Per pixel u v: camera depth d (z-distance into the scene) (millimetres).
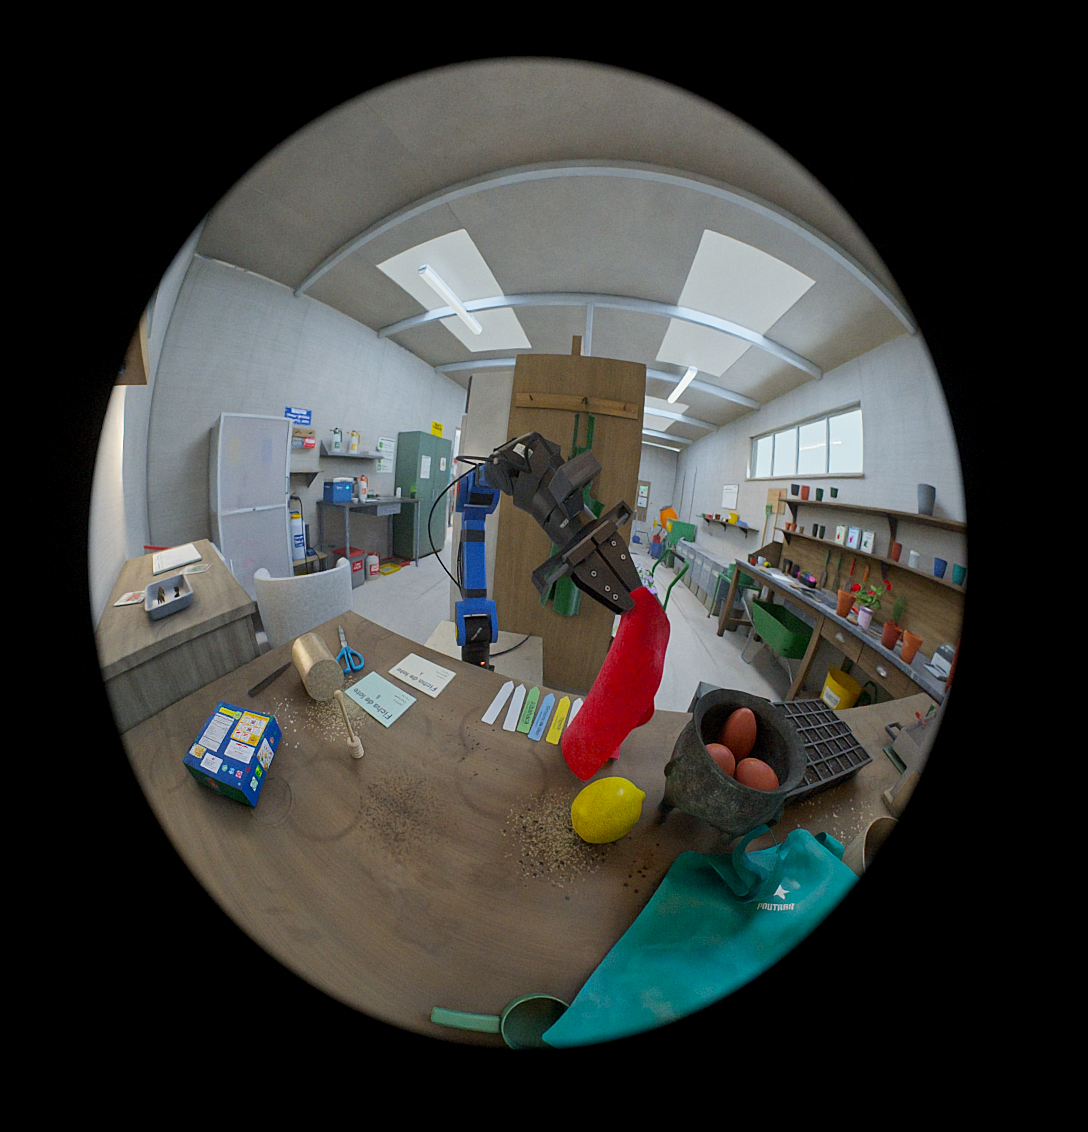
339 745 267
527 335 2884
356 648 490
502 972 62
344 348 2144
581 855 191
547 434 1433
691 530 5278
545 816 243
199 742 103
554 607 1461
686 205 620
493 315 2472
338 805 186
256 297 859
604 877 162
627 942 81
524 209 980
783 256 530
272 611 962
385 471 3438
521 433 1471
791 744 164
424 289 1900
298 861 96
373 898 103
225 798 91
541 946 91
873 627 638
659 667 260
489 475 392
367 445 2988
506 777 296
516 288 1943
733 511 3493
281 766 188
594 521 299
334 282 1406
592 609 1536
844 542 1115
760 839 140
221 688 222
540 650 761
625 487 1367
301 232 649
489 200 895
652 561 6118
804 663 1077
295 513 2107
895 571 549
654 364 2931
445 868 162
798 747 151
